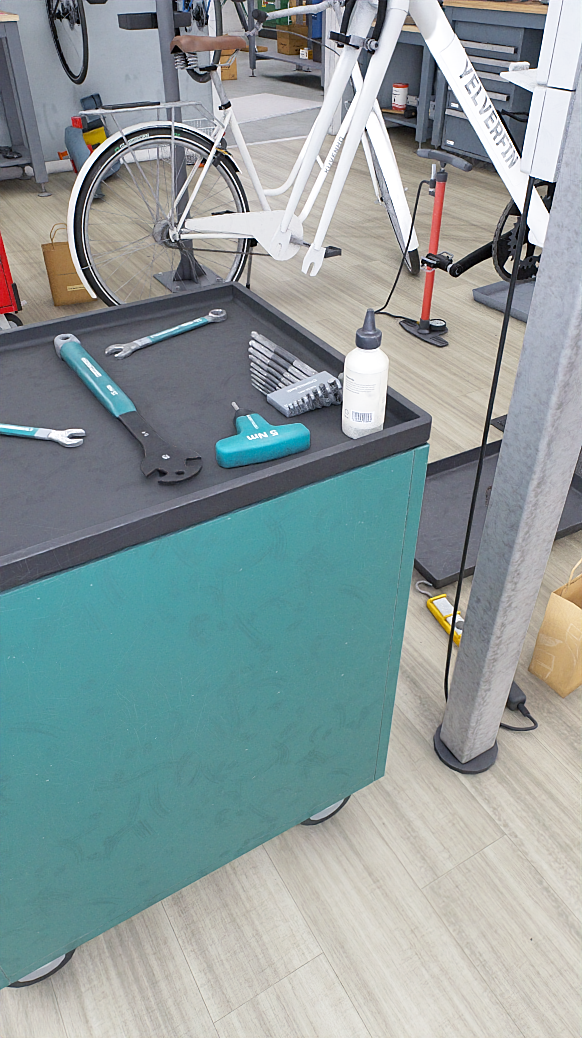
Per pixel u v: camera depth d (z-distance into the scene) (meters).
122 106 2.383
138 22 2.681
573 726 1.409
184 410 0.817
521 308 2.985
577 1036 1.012
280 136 5.653
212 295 1.051
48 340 0.961
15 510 0.676
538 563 1.051
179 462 0.715
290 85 7.621
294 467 0.690
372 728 1.060
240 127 5.939
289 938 1.115
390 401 0.799
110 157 2.469
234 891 1.171
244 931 1.123
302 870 1.196
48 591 0.622
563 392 0.851
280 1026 1.025
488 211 4.058
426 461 0.785
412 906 1.150
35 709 0.692
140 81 4.795
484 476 2.058
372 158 3.320
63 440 0.757
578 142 0.718
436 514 1.924
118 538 0.629
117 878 0.932
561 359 0.825
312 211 4.089
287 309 3.010
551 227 0.778
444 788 1.309
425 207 4.129
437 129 4.958
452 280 3.247
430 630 1.608
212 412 0.813
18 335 0.942
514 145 1.281
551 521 1.003
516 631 1.137
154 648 0.729
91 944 1.111
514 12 4.153
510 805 1.282
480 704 1.220
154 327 0.993
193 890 1.173
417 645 1.574
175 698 0.790
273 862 1.207
